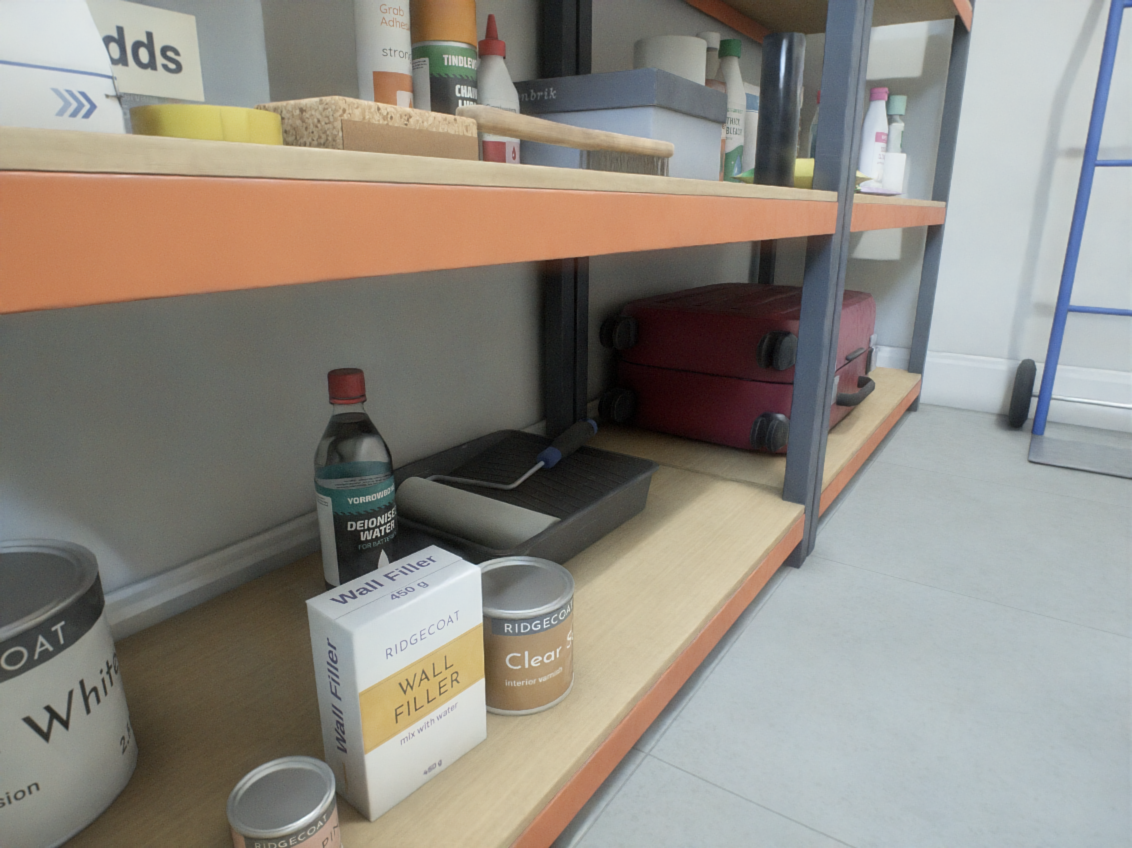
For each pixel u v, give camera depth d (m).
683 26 1.443
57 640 0.440
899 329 1.926
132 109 0.296
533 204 0.381
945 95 1.636
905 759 0.671
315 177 0.271
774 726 0.715
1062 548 1.094
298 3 0.746
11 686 0.418
